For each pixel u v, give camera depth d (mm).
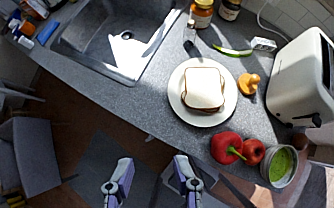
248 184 1103
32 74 1367
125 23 607
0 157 644
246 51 354
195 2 289
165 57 378
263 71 349
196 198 62
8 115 974
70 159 1286
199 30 383
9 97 1091
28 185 593
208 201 278
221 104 312
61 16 466
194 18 341
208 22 351
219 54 367
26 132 729
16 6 500
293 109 228
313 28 168
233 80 336
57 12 479
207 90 320
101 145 1278
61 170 1277
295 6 240
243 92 337
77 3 467
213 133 339
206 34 379
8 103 1097
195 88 323
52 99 1415
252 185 1096
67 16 458
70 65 407
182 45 379
